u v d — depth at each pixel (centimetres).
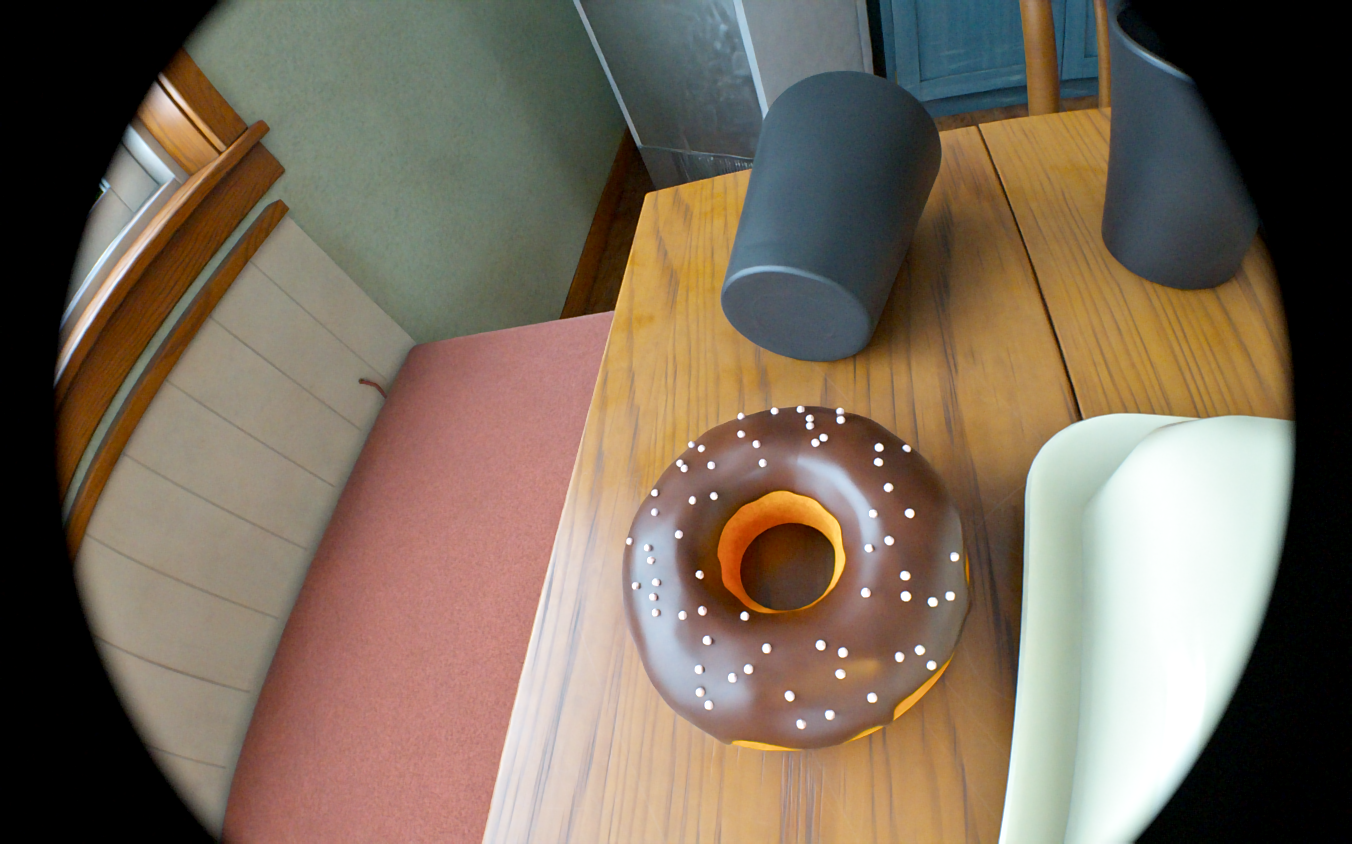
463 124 111.7
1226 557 8.9
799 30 105.7
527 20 136.1
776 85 107.6
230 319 64.0
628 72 125.1
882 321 22.4
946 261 23.0
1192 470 10.2
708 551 15.7
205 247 61.5
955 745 13.8
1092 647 12.5
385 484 74.4
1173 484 10.4
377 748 52.5
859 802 13.8
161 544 54.2
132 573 50.5
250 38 66.0
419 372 86.5
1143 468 11.5
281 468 69.7
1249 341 16.2
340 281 80.3
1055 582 14.0
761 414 17.5
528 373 76.6
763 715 12.7
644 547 15.8
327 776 52.4
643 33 112.1
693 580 14.8
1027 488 15.5
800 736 12.6
